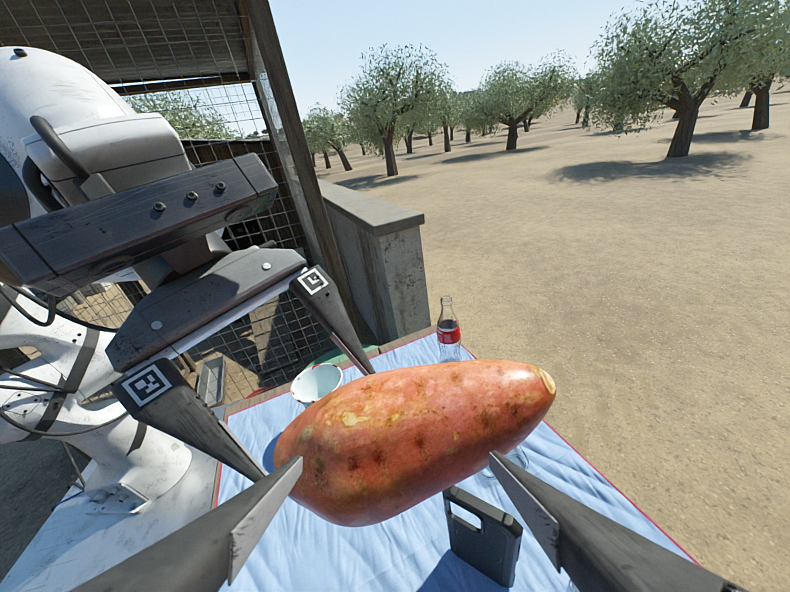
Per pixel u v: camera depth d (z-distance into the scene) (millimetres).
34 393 473
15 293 459
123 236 136
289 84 886
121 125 147
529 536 360
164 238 151
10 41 1038
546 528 87
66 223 126
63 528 615
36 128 125
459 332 589
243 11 1019
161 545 73
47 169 132
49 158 131
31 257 118
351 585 343
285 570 365
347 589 340
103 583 60
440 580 336
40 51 195
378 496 147
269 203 196
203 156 2048
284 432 203
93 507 639
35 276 118
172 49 1369
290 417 582
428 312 1485
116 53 1302
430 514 397
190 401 176
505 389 151
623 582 61
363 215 1345
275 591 348
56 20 973
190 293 192
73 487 700
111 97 208
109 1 919
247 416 600
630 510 367
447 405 152
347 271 2344
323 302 234
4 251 114
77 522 623
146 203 143
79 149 136
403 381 170
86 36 1109
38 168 134
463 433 146
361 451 151
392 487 146
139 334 173
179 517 605
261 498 100
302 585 349
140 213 141
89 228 129
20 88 178
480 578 332
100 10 962
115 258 138
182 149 170
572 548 76
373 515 151
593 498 385
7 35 992
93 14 967
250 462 178
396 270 1302
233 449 177
